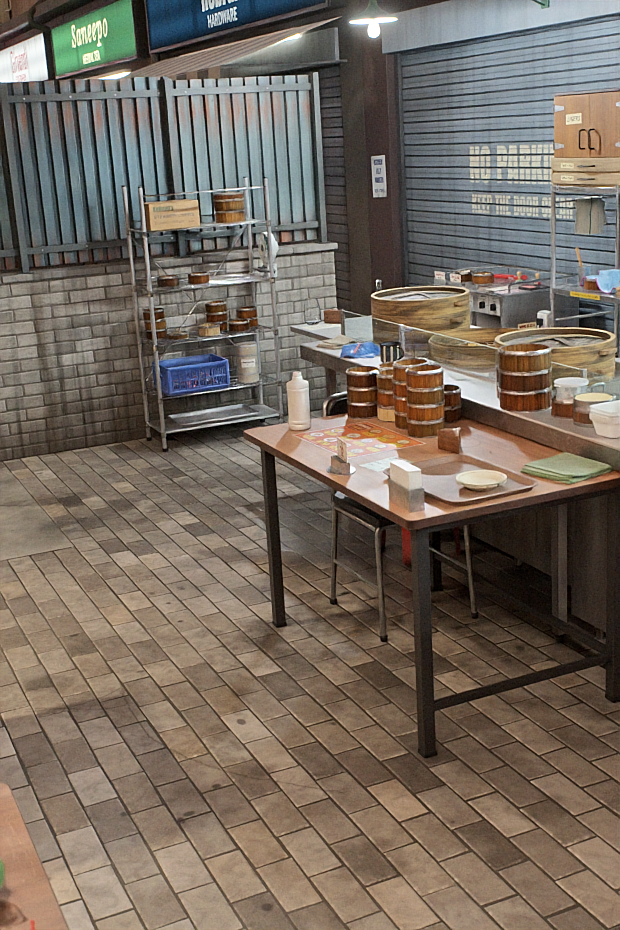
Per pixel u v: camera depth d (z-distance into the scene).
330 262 7.790
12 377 7.092
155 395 7.491
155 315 7.163
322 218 7.751
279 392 7.403
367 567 5.104
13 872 1.835
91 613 4.787
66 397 7.256
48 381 7.191
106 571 5.242
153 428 7.536
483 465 3.713
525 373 4.019
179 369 7.117
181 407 7.582
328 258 7.774
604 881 2.940
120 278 7.229
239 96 7.396
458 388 4.338
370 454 3.955
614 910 2.829
